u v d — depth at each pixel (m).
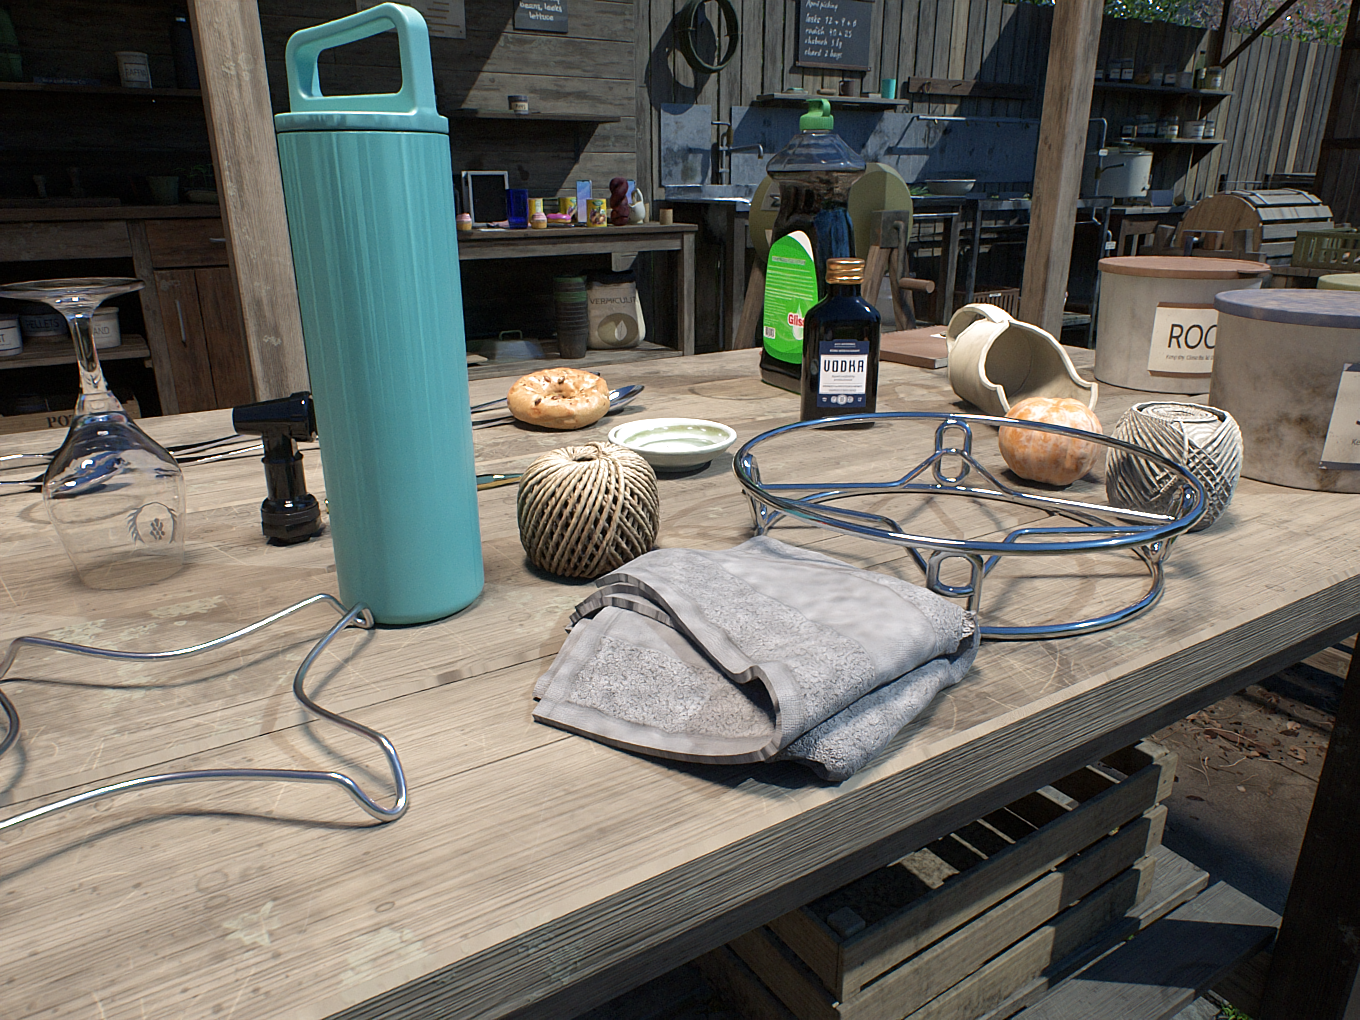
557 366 3.638
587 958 0.293
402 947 0.267
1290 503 0.625
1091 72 2.355
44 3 3.061
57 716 0.382
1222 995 1.041
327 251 0.396
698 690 0.367
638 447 0.672
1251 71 6.673
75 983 0.256
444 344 0.425
